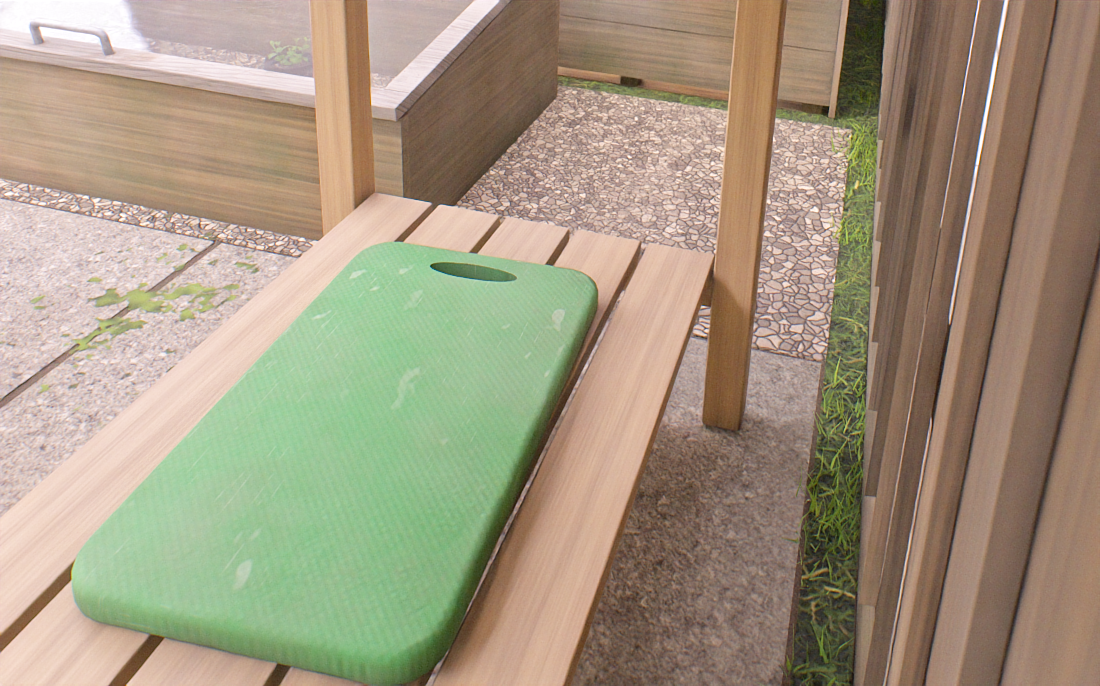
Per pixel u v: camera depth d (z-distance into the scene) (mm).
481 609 572
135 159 1327
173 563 558
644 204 1455
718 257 939
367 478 629
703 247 1346
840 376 1099
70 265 1203
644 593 806
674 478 931
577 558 612
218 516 592
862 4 2639
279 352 745
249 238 1290
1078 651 176
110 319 1104
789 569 838
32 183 1386
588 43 1903
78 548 594
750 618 789
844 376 1100
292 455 644
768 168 922
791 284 1271
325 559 568
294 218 1293
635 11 1859
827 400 1058
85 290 1155
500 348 767
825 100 1824
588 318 825
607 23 1881
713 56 1850
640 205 1451
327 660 519
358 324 785
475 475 638
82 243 1252
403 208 1023
